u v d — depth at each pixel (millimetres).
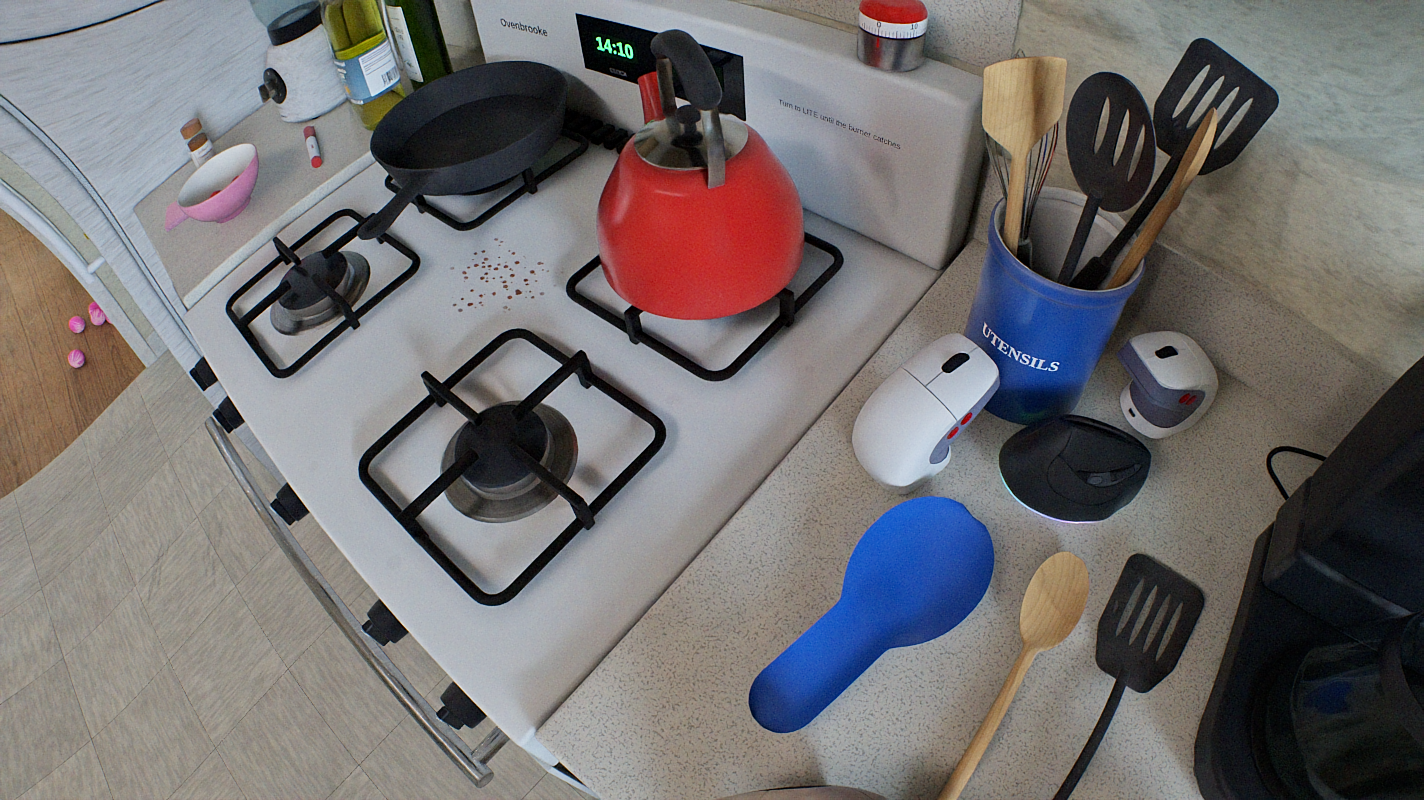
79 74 814
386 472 616
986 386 513
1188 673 447
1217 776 365
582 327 706
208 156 953
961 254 718
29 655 1379
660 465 606
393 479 611
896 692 466
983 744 428
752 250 603
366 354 705
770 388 648
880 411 525
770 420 627
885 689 468
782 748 449
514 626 526
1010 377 552
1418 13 336
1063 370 526
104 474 1741
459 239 805
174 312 1176
